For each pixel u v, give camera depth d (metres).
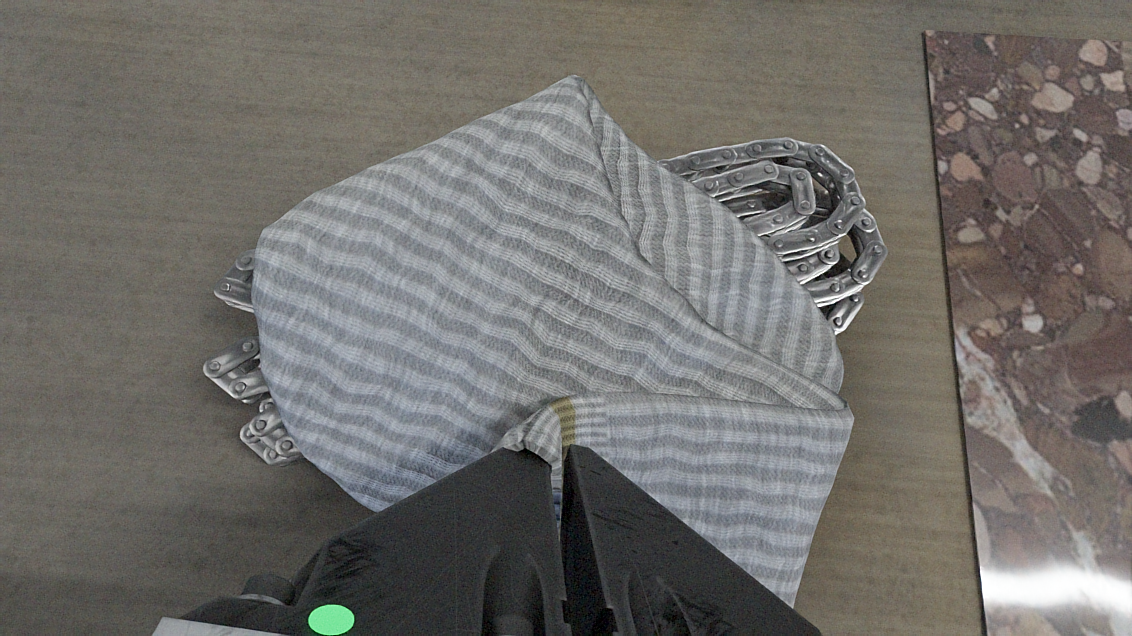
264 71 0.205
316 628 0.068
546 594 0.084
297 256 0.137
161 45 0.208
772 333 0.154
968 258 0.188
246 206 0.192
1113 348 0.180
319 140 0.198
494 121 0.144
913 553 0.165
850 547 0.165
